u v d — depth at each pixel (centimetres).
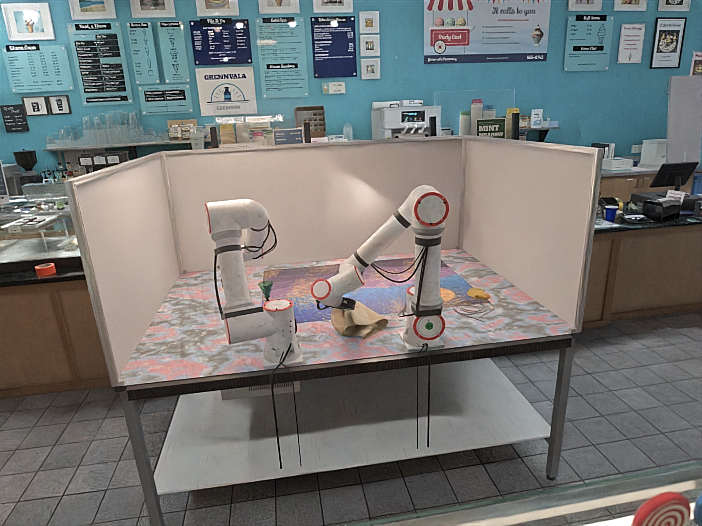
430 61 521.7
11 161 484.7
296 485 220.9
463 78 534.0
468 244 300.7
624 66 560.1
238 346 192.7
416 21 507.1
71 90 473.8
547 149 202.7
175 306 237.4
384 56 513.0
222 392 248.9
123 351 180.2
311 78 507.9
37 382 304.3
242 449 212.7
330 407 240.6
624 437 241.6
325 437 218.3
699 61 573.4
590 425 252.2
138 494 219.1
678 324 360.5
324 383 262.4
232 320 167.5
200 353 188.3
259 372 172.9
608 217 364.1
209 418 235.9
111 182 183.5
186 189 274.4
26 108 471.1
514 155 231.7
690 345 328.7
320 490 217.5
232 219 172.6
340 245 299.7
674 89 520.4
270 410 240.3
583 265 182.0
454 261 287.4
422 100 525.5
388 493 213.8
